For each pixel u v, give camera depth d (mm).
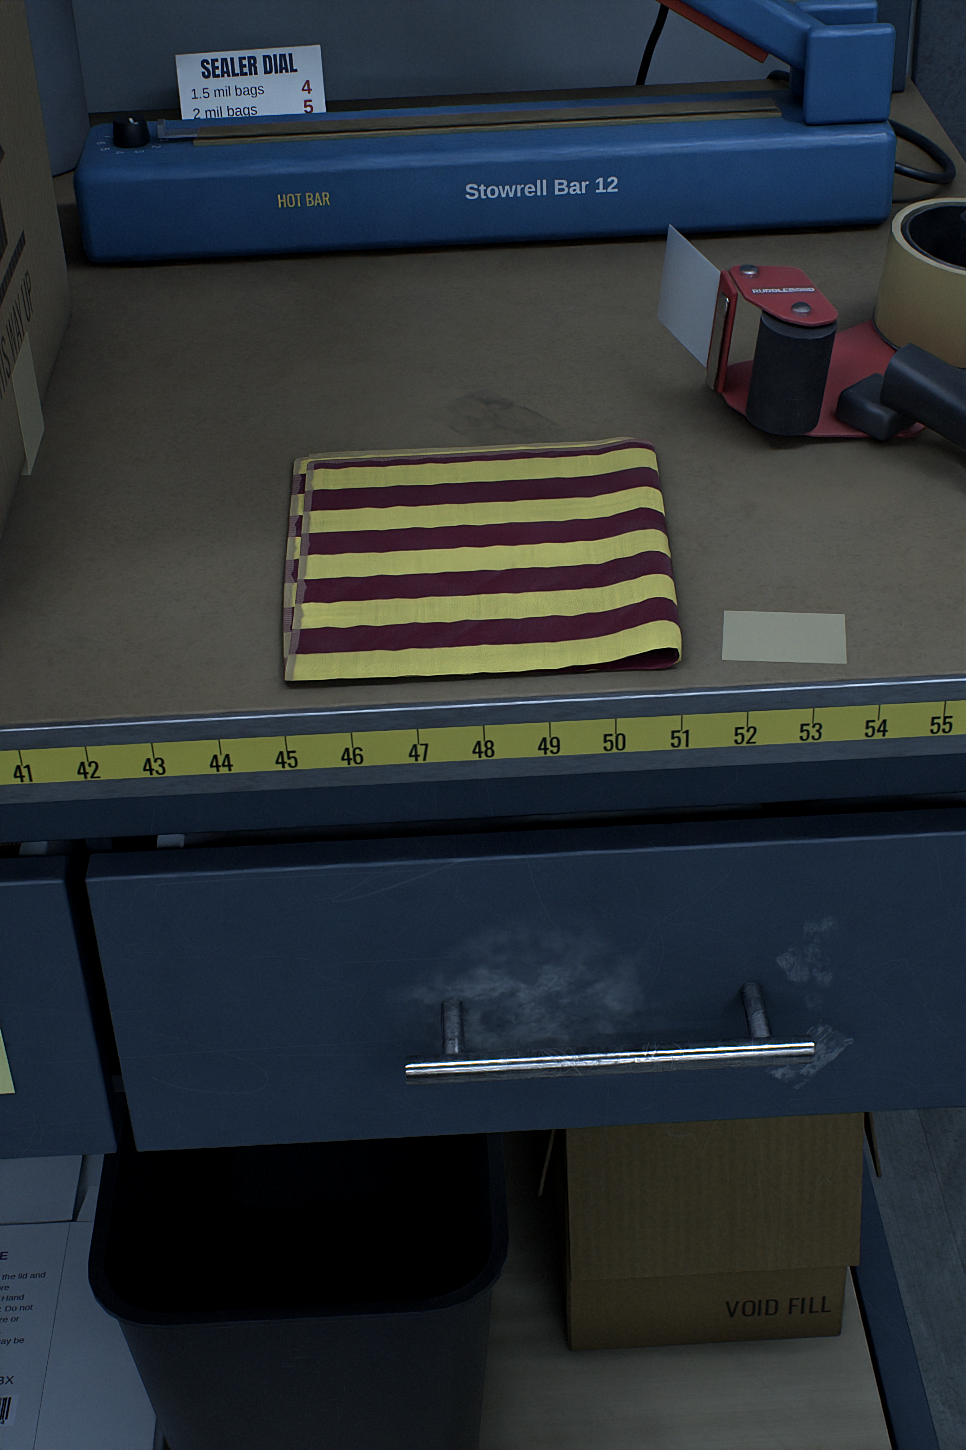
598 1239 1389
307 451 968
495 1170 1198
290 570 873
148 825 851
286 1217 1484
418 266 1144
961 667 800
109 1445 1425
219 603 860
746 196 1143
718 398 997
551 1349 1495
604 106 1161
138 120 1144
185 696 804
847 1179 1376
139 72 1398
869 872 854
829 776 849
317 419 995
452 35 1391
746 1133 1360
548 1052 853
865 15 1148
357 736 798
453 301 1103
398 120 1155
